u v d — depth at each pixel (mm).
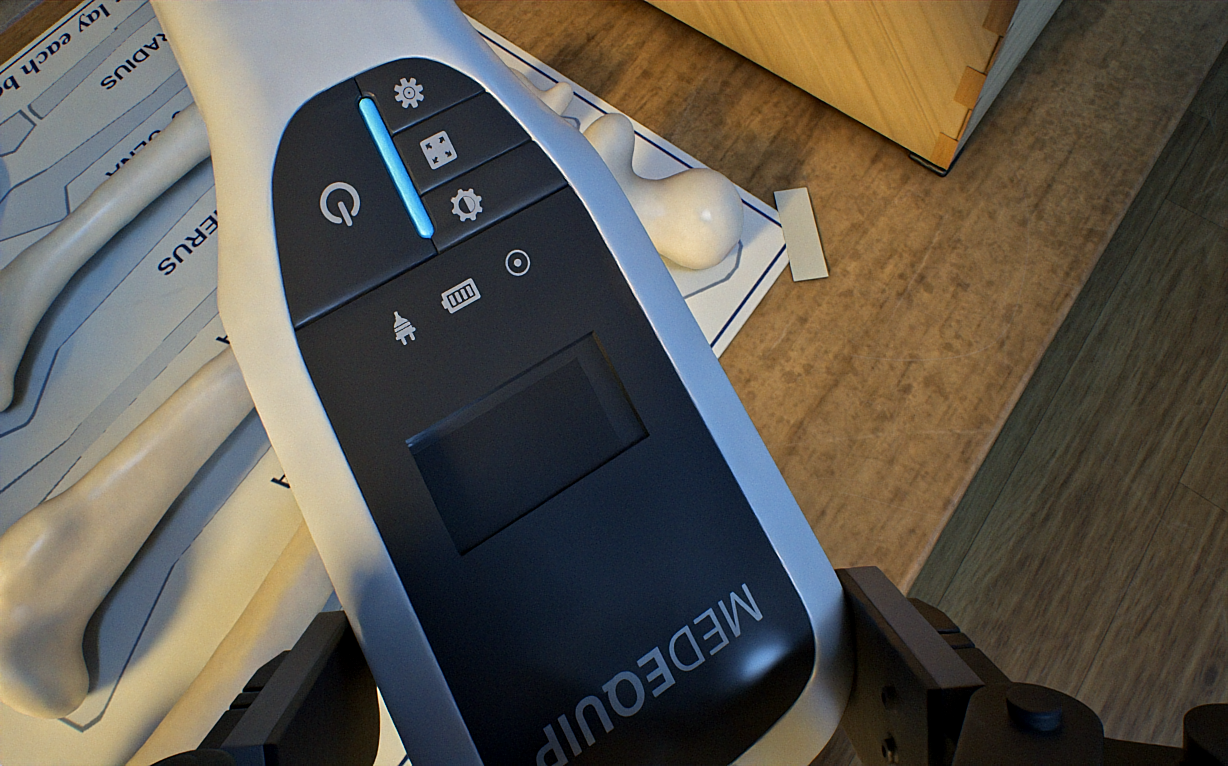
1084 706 81
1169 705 1033
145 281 442
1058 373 1233
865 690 109
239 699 107
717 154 445
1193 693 1036
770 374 387
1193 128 1399
